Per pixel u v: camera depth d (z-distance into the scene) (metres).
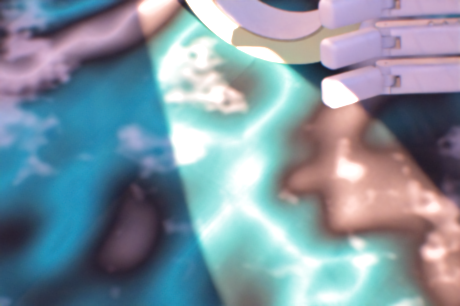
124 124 0.634
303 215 0.601
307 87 0.658
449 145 0.636
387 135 0.638
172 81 0.656
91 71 0.658
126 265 0.576
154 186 0.608
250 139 0.632
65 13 0.687
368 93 0.543
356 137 0.636
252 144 0.630
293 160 0.624
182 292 0.568
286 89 0.656
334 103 0.536
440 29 0.533
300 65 0.669
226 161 0.621
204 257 0.582
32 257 0.577
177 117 0.639
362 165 0.624
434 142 0.637
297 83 0.660
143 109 0.642
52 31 0.677
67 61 0.662
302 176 0.617
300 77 0.663
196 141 0.629
